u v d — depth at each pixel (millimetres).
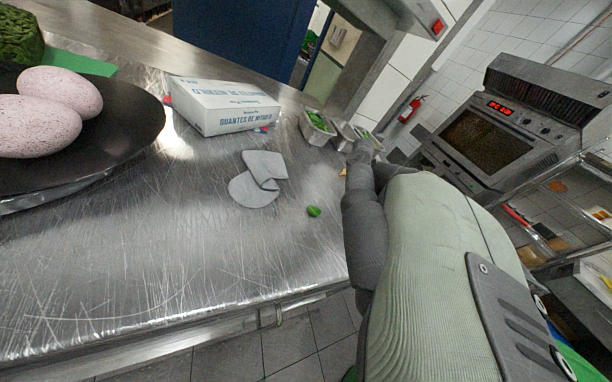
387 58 595
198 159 313
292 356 863
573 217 1560
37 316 133
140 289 170
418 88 2927
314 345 935
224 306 191
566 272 1416
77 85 188
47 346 127
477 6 556
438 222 61
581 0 1611
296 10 1717
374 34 473
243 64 1913
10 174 161
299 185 393
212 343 769
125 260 179
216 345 769
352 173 104
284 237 285
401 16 405
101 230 186
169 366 673
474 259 52
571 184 1585
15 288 137
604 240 1420
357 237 71
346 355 969
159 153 284
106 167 192
